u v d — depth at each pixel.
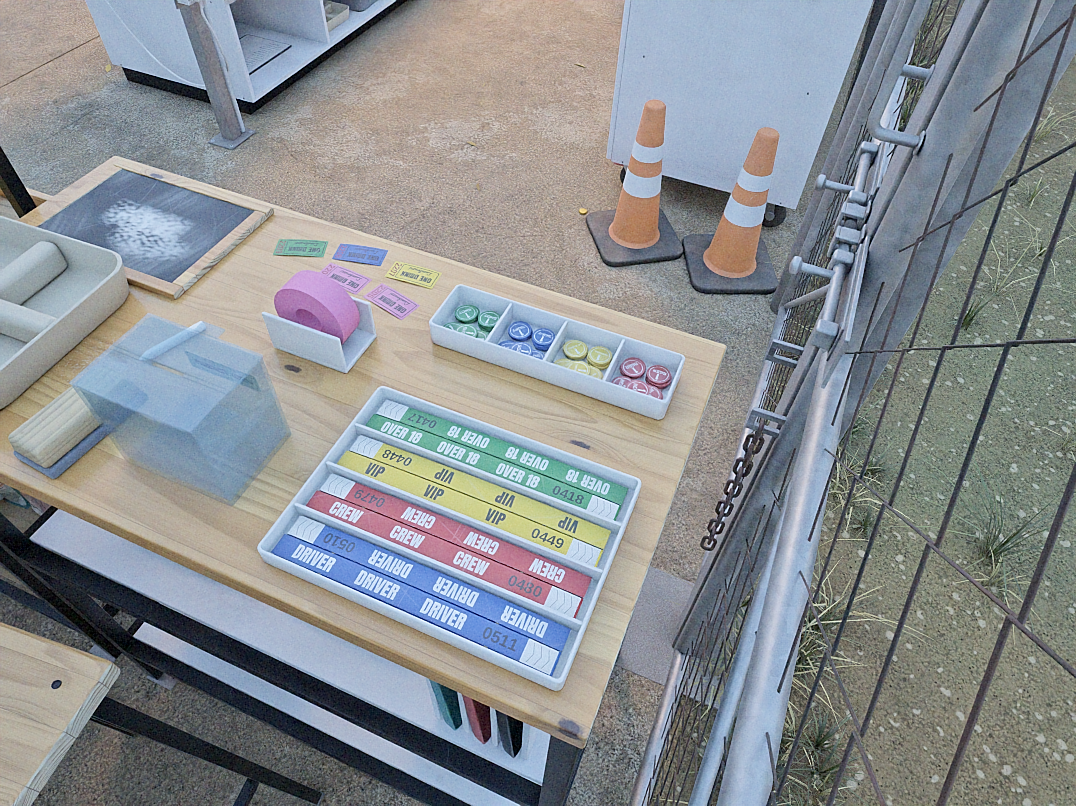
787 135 2.100
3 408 0.688
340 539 0.598
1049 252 0.297
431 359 0.749
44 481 0.638
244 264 0.834
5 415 0.683
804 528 0.595
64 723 0.651
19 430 0.630
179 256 0.828
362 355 0.749
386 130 2.706
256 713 1.217
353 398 0.712
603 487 0.641
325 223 0.888
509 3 3.479
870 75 1.576
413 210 2.395
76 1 3.316
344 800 1.280
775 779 0.437
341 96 2.855
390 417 0.683
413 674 0.904
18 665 0.681
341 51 3.098
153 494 0.634
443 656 0.552
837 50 1.889
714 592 1.166
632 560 0.610
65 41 3.064
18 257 0.768
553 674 0.543
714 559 1.176
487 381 0.733
